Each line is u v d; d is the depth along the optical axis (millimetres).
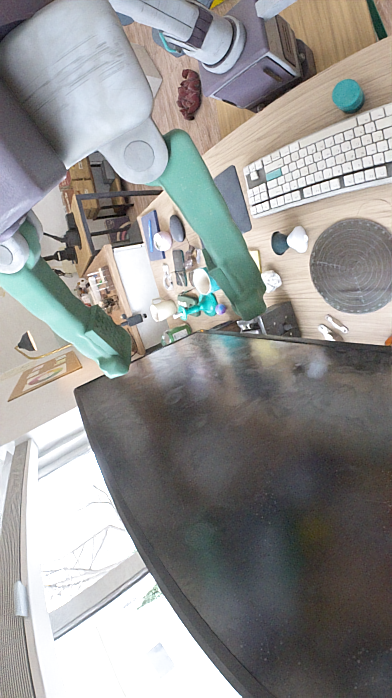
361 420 161
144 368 387
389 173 290
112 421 240
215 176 566
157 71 1304
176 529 110
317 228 440
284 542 93
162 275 995
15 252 62
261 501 120
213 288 634
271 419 192
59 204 2115
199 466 157
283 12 323
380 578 64
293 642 50
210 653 50
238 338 425
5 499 381
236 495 128
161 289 1054
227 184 547
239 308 116
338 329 499
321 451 145
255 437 175
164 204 782
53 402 864
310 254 477
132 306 1139
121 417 245
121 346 131
